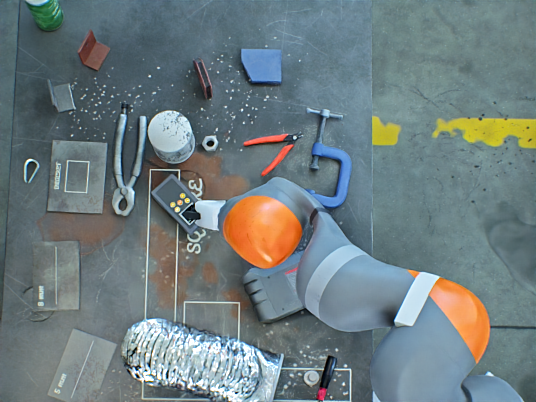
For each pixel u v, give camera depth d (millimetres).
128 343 2099
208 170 2411
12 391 2312
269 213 1881
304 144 2427
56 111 2417
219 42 2467
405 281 1742
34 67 2446
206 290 2361
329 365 2314
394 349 1678
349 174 2402
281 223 1885
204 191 2401
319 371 2334
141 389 2319
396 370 1662
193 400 2317
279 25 2477
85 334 2333
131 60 2454
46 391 2314
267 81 2449
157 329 2070
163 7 2479
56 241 2366
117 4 2478
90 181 2394
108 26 2468
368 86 2455
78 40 2460
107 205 2391
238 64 2458
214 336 2072
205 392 2066
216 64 2457
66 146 2408
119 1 2480
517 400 1781
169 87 2444
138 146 2401
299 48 2468
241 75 2453
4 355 2326
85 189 2391
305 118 2438
